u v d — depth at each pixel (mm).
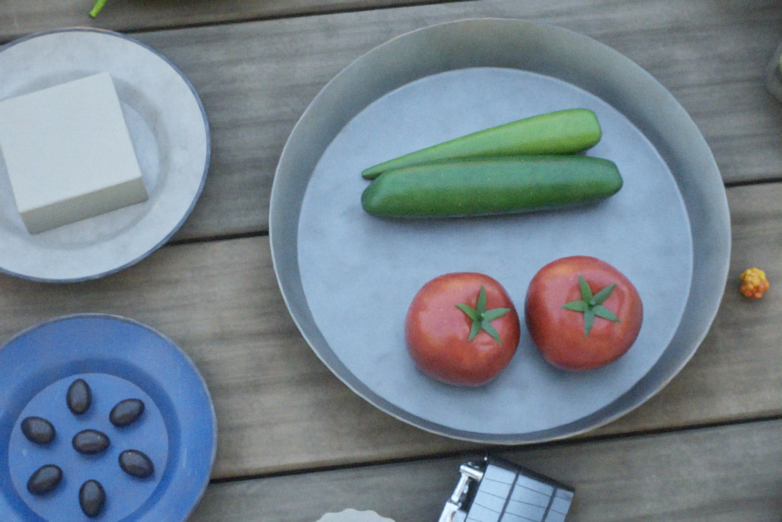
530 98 948
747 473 864
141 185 895
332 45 965
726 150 941
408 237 911
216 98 949
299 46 964
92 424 865
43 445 859
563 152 914
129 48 937
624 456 867
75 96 904
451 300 839
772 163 939
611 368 882
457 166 894
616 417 833
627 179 928
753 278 893
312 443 867
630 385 879
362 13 974
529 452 867
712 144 943
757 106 953
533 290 855
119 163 888
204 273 905
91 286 901
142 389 872
